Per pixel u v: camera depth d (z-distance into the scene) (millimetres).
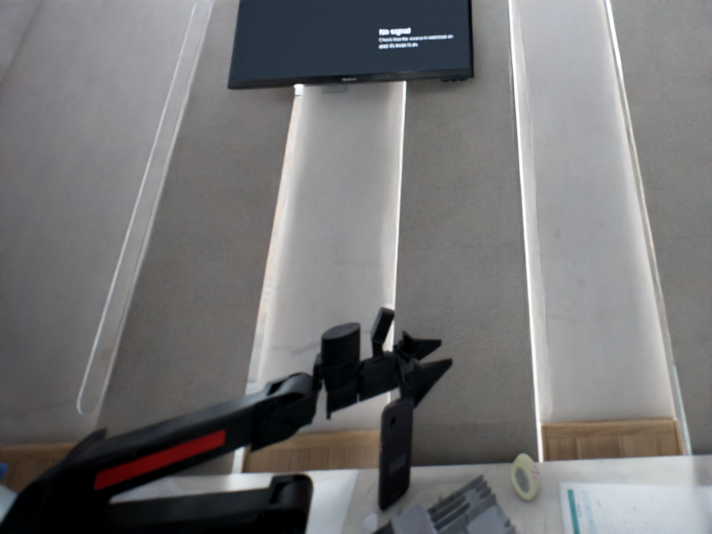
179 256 800
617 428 684
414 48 838
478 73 937
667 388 713
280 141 888
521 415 684
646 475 576
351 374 474
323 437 691
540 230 822
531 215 834
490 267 774
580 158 877
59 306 793
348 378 469
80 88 980
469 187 835
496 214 813
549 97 934
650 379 719
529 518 508
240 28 860
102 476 352
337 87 951
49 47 1029
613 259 797
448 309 748
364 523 496
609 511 507
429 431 678
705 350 712
